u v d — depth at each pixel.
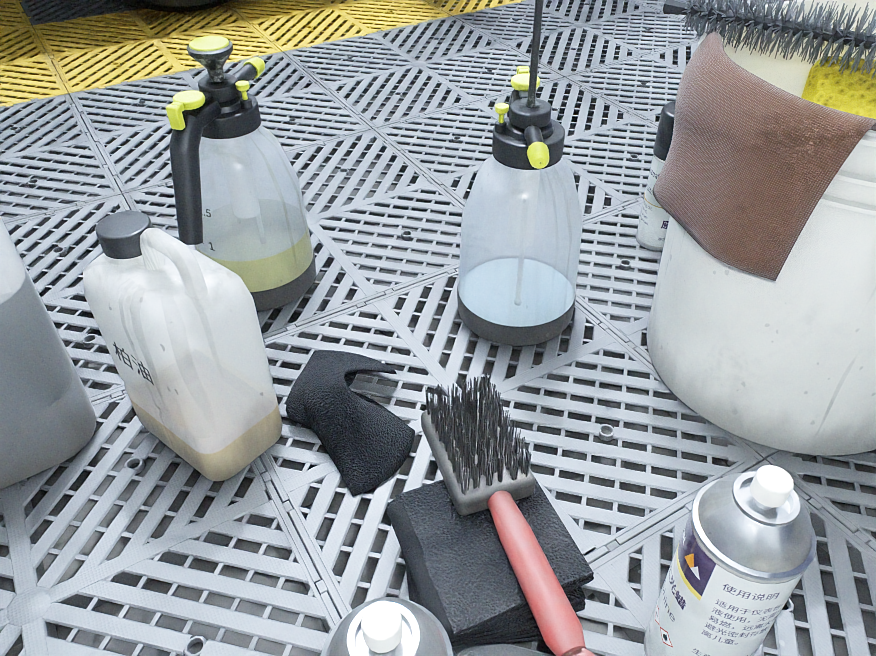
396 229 0.955
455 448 0.526
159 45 1.461
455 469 0.539
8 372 0.582
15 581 0.578
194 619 0.552
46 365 0.607
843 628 0.575
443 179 1.054
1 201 1.017
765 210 0.517
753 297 0.586
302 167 1.141
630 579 0.606
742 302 0.597
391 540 0.601
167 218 1.034
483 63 1.399
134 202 1.009
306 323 0.813
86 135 1.165
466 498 0.525
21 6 1.634
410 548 0.519
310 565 0.584
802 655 0.559
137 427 0.697
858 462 0.662
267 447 0.669
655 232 0.897
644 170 1.129
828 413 0.623
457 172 1.069
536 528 0.530
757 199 0.517
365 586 0.571
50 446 0.643
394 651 0.343
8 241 0.593
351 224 0.965
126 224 0.565
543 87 1.305
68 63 1.398
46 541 0.605
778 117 0.490
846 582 0.572
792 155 0.489
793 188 0.498
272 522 0.650
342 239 0.941
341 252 0.916
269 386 0.633
